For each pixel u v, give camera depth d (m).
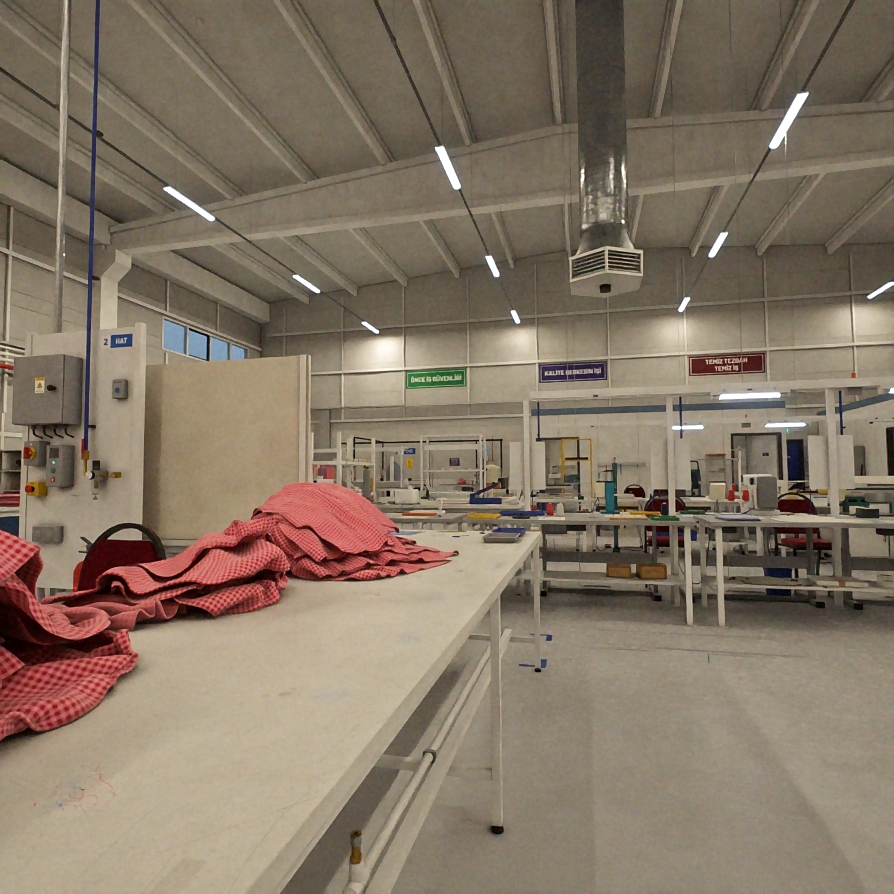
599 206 7.442
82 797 0.584
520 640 3.297
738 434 13.892
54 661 0.985
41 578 3.041
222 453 3.004
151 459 3.106
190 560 1.529
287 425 2.923
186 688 0.886
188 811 0.558
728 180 10.569
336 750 0.681
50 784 0.610
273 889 0.487
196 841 0.512
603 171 7.441
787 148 10.296
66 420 2.945
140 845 0.507
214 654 1.056
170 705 0.820
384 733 0.755
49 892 0.450
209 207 13.045
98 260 13.590
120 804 0.571
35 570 0.893
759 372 16.703
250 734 0.725
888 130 9.928
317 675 0.940
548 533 8.724
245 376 2.995
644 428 14.425
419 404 18.834
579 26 7.772
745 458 16.674
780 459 13.647
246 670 0.967
